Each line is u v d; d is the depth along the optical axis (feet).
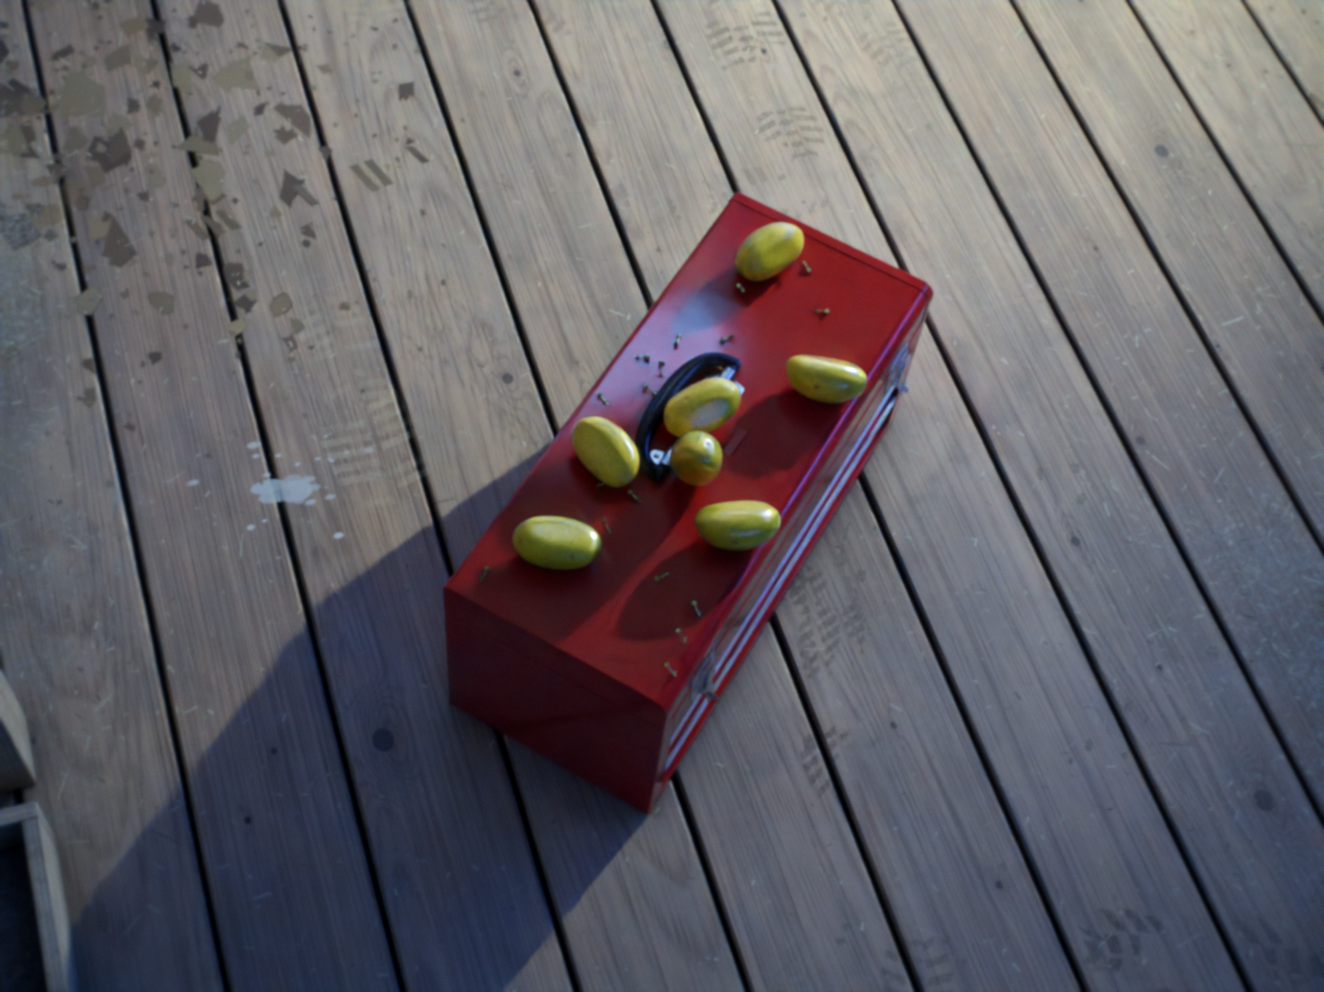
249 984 5.445
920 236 7.092
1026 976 5.620
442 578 6.185
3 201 6.872
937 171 7.269
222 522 6.236
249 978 5.454
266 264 6.806
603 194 7.176
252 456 6.377
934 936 5.665
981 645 6.198
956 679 6.126
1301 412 6.787
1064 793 5.942
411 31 7.459
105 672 5.926
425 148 7.146
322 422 6.469
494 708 5.789
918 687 6.098
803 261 5.988
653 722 5.258
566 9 7.579
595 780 5.810
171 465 6.336
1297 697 6.180
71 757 5.770
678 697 5.224
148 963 5.457
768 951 5.605
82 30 7.335
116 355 6.553
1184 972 5.663
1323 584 6.414
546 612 5.274
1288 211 7.288
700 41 7.542
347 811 5.740
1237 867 5.852
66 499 6.241
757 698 6.037
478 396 6.571
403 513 6.304
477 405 6.551
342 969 5.486
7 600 6.033
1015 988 5.598
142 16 7.396
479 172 7.102
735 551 5.420
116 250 6.783
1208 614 6.320
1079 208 7.222
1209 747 6.061
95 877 5.579
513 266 6.880
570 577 5.337
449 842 5.713
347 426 6.468
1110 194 7.270
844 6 7.702
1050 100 7.508
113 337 6.591
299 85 7.267
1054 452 6.620
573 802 5.809
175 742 5.957
